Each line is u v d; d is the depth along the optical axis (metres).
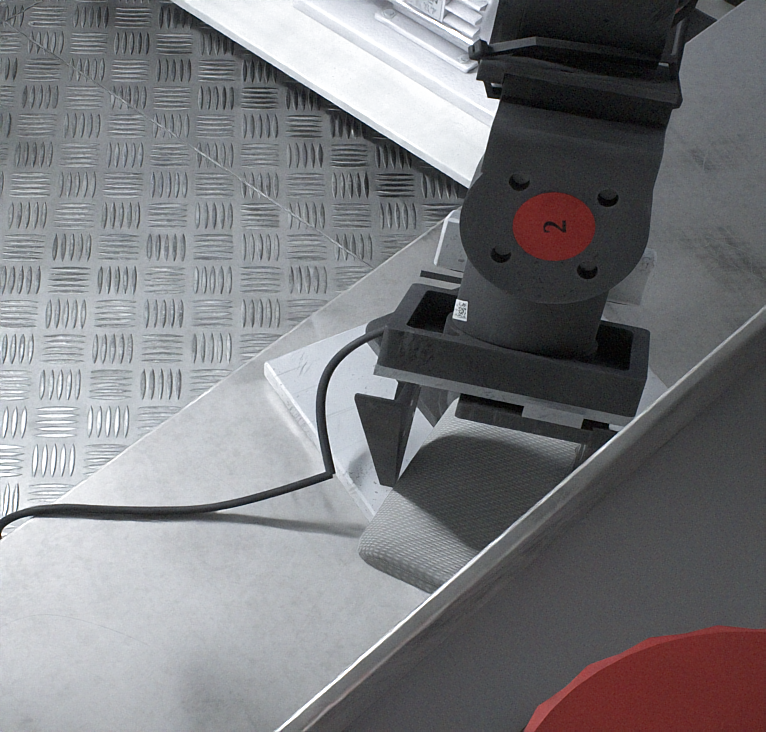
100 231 2.150
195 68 2.338
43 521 0.885
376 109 2.159
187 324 2.068
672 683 0.286
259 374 0.951
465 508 0.678
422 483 0.685
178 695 0.830
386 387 0.929
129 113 2.278
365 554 0.678
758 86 1.114
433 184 2.231
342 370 0.934
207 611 0.859
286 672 0.841
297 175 2.227
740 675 0.287
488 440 0.696
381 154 2.259
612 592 0.391
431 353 0.607
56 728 0.817
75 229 2.150
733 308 0.999
